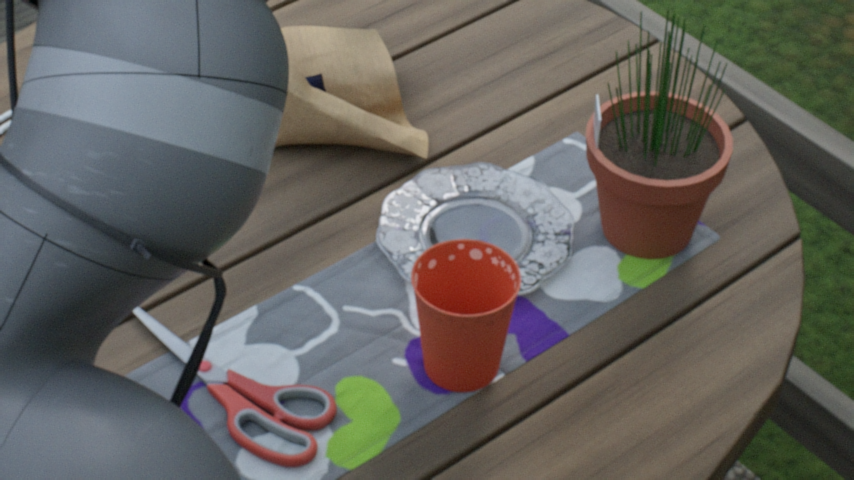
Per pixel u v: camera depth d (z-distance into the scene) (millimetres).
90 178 828
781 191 1457
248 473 1210
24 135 851
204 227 854
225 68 849
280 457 1209
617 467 1215
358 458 1222
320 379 1284
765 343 1313
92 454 803
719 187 1462
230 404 1249
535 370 1293
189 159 837
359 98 1506
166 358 1301
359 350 1308
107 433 815
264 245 1408
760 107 1937
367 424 1249
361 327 1329
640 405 1263
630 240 1379
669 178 1338
